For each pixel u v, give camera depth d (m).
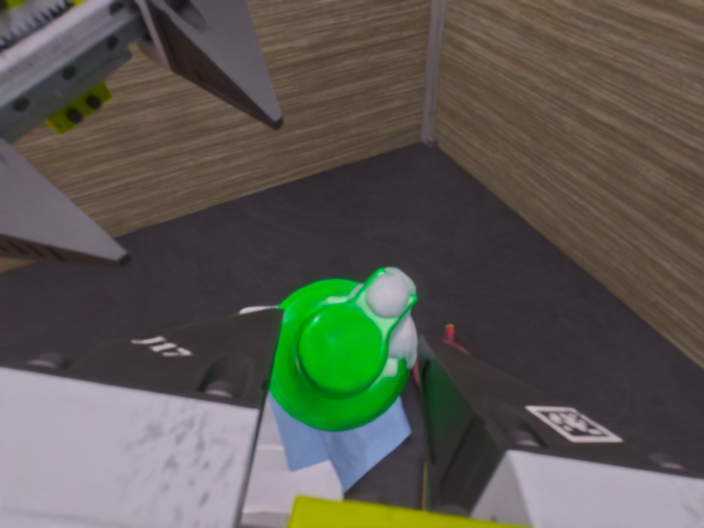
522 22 0.694
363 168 0.969
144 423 0.066
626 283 0.687
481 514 0.081
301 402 0.140
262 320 0.122
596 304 0.701
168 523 0.055
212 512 0.058
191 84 0.745
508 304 0.708
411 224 0.843
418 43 0.880
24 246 0.147
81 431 0.063
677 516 0.072
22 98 0.166
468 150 0.923
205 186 0.871
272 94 0.176
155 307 0.731
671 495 0.076
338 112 0.897
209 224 0.865
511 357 0.644
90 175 0.764
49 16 0.170
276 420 0.527
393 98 0.933
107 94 0.207
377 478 0.539
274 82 0.804
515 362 0.638
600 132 0.639
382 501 0.054
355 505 0.050
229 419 0.070
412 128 1.003
